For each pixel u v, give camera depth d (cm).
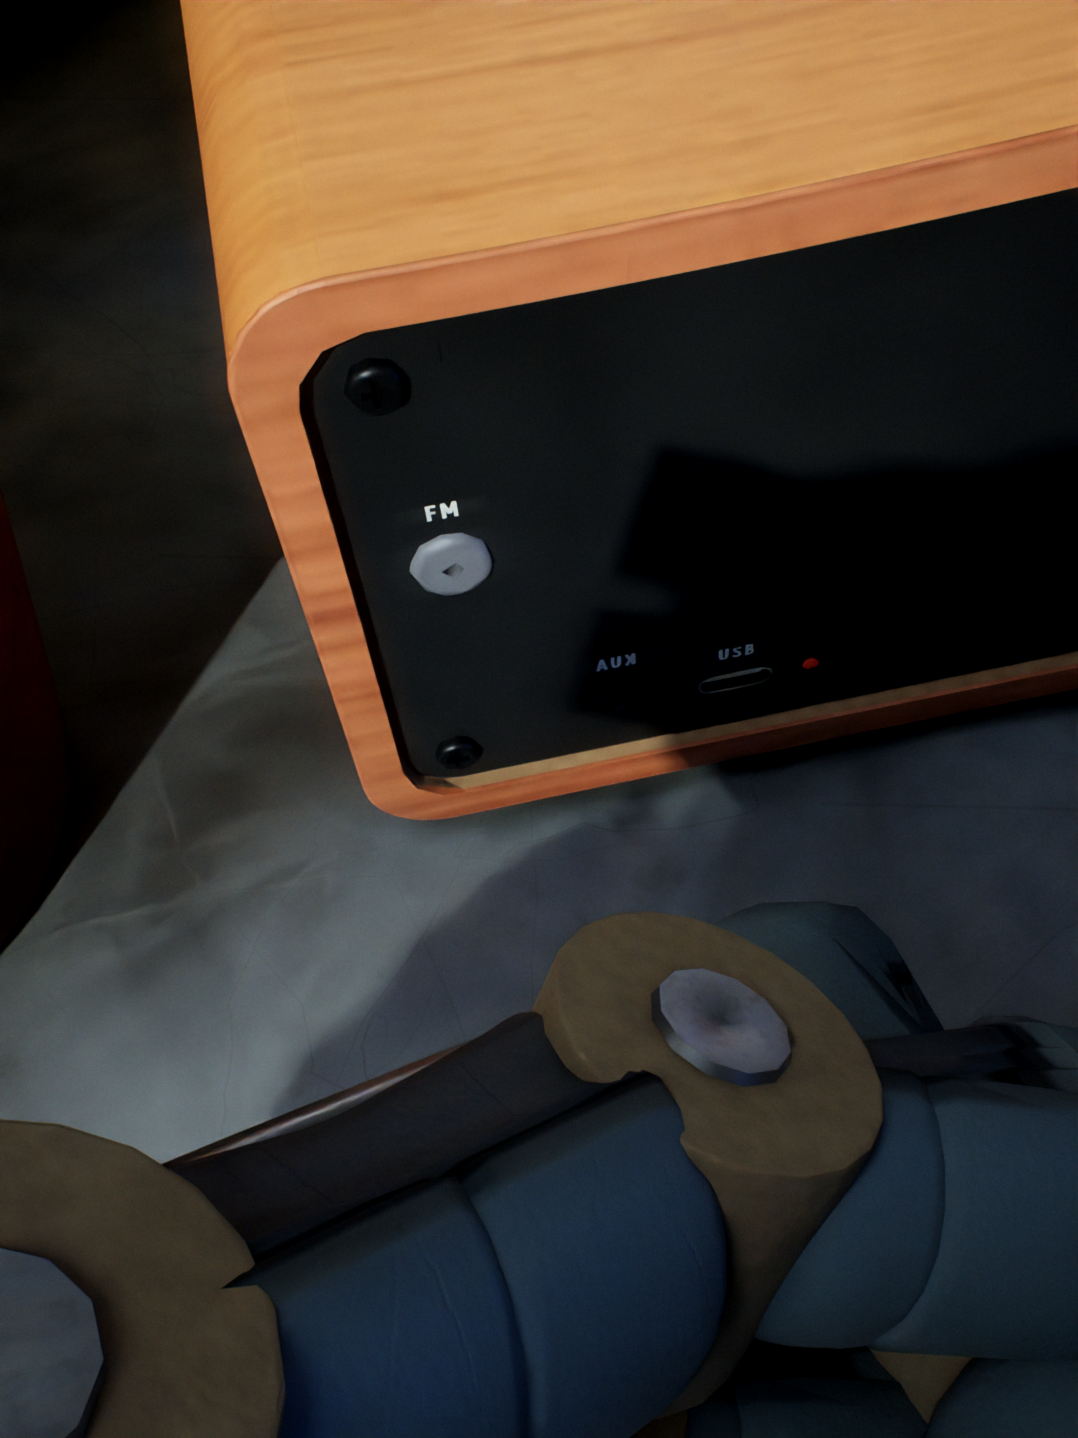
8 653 14.8
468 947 16.6
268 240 11.0
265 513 21.1
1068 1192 5.5
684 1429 6.1
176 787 18.2
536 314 11.4
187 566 20.5
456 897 17.0
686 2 12.4
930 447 13.6
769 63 11.8
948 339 12.5
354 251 10.7
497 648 14.7
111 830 17.9
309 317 10.7
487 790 16.4
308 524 12.4
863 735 18.0
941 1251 5.3
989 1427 6.1
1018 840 16.9
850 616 15.5
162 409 22.6
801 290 11.7
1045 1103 5.7
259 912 17.0
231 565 20.5
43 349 23.6
